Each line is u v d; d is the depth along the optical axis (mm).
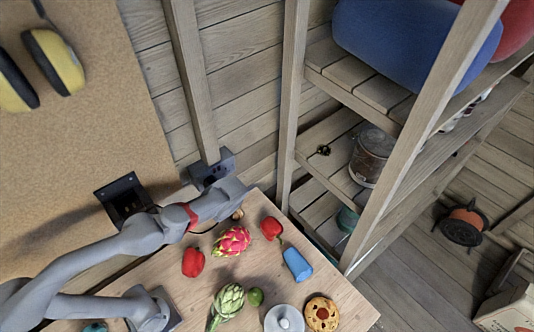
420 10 649
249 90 938
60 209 672
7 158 537
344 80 793
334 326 890
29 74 482
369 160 943
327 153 1120
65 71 437
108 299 698
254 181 1309
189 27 629
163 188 852
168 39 666
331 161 1111
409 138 653
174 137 854
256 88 955
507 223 1914
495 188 1910
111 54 542
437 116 606
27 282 533
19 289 517
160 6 612
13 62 435
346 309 940
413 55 658
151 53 660
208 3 676
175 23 605
